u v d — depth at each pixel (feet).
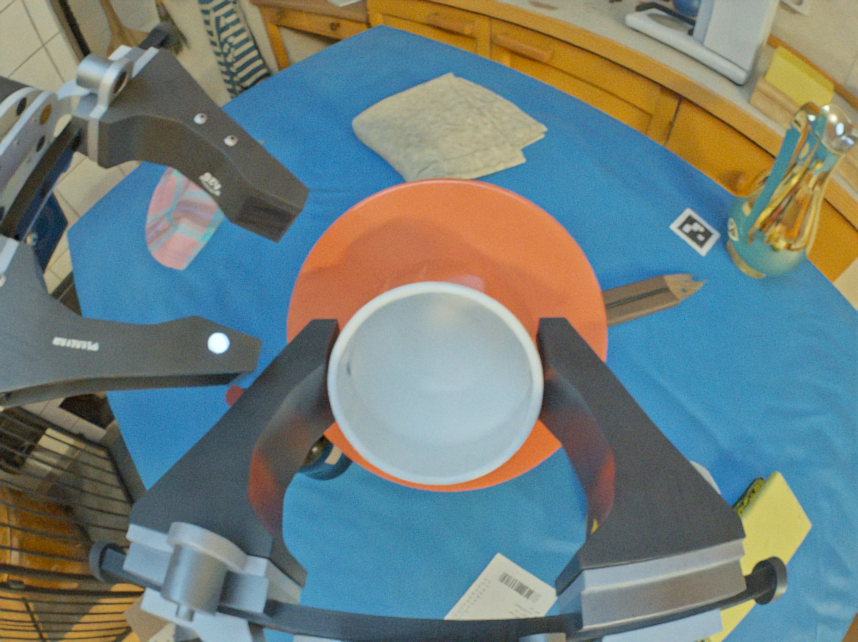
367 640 0.222
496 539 1.051
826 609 0.706
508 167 1.683
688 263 1.411
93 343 0.260
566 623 0.222
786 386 1.141
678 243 1.457
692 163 1.911
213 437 0.323
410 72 2.145
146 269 1.617
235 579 0.237
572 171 1.663
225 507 0.273
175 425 1.267
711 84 1.505
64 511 3.045
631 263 1.427
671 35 1.605
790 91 1.242
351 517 1.107
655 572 0.219
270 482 0.339
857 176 1.109
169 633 1.695
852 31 1.160
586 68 1.994
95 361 0.258
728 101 1.434
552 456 1.145
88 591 1.956
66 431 3.178
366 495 1.135
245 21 4.289
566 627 0.220
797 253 1.074
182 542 0.212
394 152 1.645
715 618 0.196
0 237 0.218
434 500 1.116
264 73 4.828
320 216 1.640
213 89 4.795
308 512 1.119
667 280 1.352
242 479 0.292
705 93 1.500
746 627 0.785
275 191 0.406
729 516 0.235
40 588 1.483
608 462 0.303
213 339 0.328
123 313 1.516
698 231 1.478
